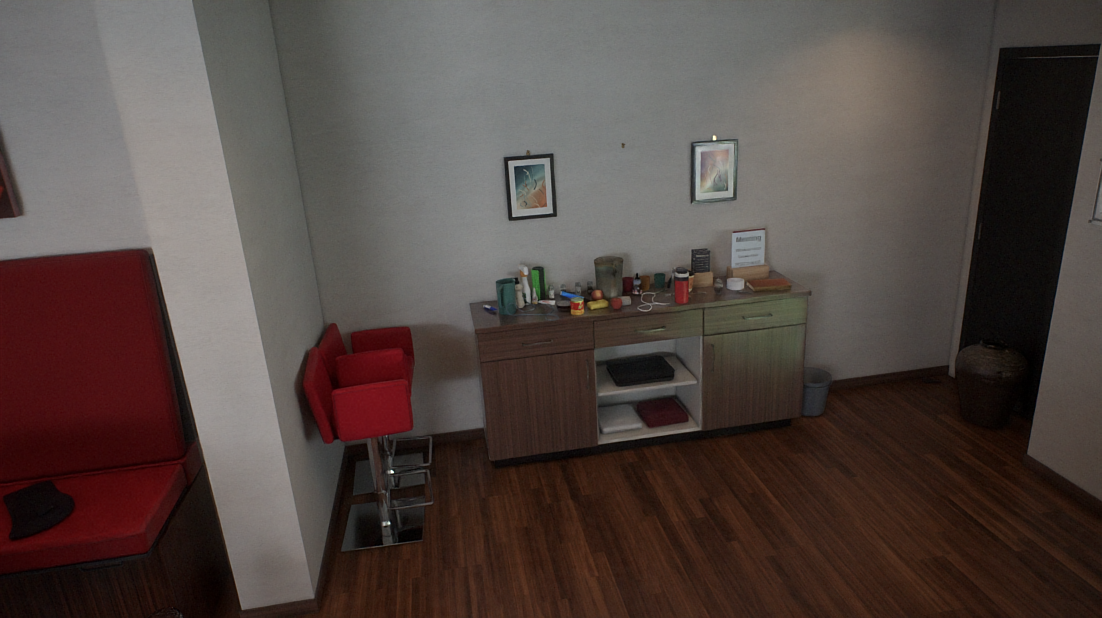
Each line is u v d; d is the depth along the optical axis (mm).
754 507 3663
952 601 2969
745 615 2962
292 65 3667
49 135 2735
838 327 4731
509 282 4028
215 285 2620
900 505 3609
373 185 3924
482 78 3850
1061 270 3517
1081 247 3393
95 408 2910
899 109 4327
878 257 4620
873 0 4091
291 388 3122
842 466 3976
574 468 4115
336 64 3702
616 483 3944
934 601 2975
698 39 3986
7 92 2666
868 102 4278
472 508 3796
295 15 3598
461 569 3337
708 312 4013
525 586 3203
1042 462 3764
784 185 4349
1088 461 3485
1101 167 3240
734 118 4164
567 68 3911
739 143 4216
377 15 3664
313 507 3295
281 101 3607
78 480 2902
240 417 2793
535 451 4096
